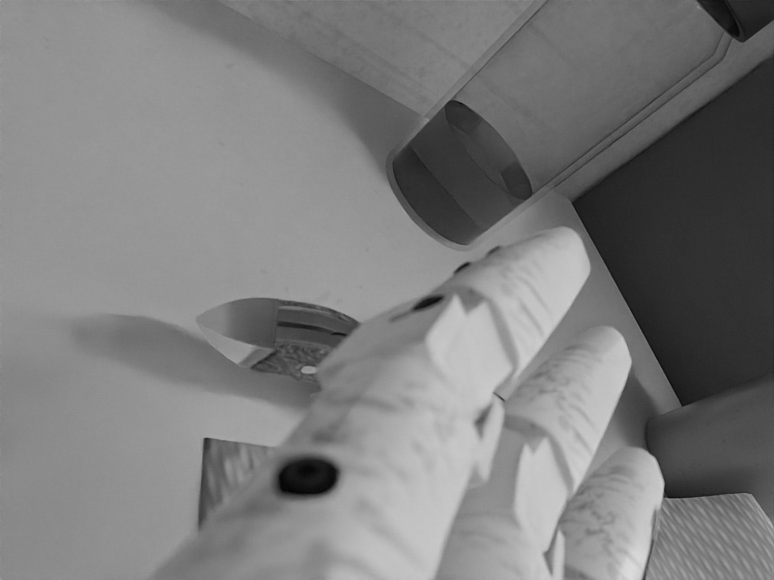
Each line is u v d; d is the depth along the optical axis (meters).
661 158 0.453
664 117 0.437
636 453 0.080
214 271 0.151
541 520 0.055
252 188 0.183
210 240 0.157
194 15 0.218
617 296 0.413
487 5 0.301
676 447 0.277
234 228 0.166
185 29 0.207
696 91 0.417
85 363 0.113
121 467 0.107
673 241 0.434
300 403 0.147
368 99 0.291
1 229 0.116
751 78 0.407
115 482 0.104
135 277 0.133
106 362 0.116
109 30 0.176
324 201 0.208
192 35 0.209
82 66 0.159
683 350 0.415
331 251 0.194
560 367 0.072
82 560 0.094
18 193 0.123
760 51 0.393
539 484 0.057
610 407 0.073
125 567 0.098
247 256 0.164
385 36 0.302
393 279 0.212
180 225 0.152
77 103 0.150
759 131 0.397
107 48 0.171
